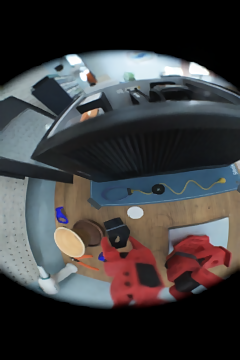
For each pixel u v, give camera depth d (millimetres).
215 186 169
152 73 1112
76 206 276
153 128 64
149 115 52
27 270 87
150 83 158
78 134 68
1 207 133
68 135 73
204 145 86
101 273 168
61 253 233
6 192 158
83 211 263
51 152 88
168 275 64
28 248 145
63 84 184
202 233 135
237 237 96
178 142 90
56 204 307
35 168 212
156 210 205
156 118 53
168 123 57
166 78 126
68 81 204
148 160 139
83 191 285
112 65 861
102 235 198
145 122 58
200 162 146
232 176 155
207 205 166
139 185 236
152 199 215
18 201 187
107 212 240
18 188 197
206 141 79
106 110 212
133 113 57
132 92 193
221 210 146
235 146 74
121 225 181
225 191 155
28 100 169
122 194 242
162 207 202
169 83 138
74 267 189
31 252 144
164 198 206
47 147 80
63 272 146
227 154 102
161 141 88
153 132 75
